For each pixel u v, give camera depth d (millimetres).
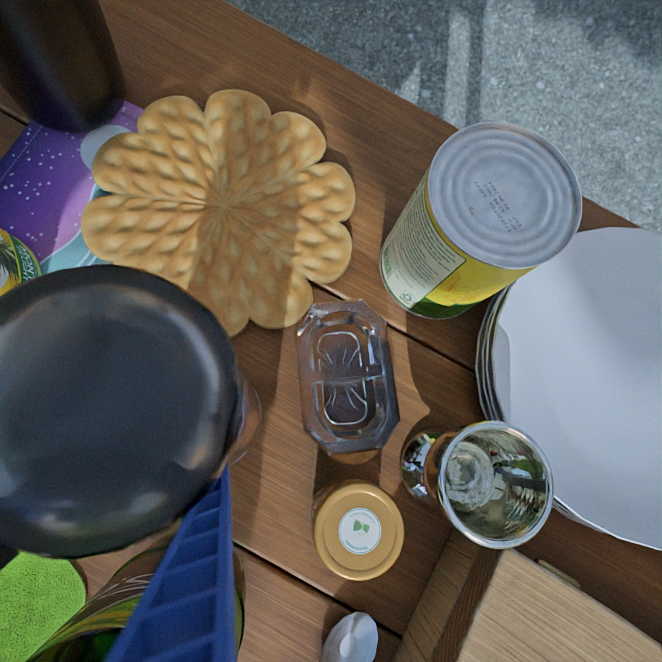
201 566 74
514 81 1440
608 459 274
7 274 246
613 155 1418
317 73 340
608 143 1426
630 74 1488
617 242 294
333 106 335
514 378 269
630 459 276
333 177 309
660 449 279
